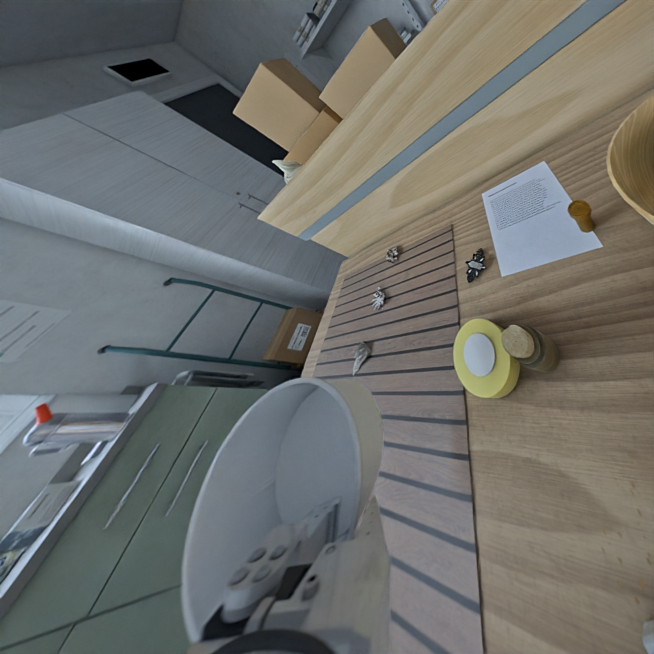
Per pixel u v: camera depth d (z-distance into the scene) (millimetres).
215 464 143
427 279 380
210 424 868
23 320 935
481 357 223
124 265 1204
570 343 204
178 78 1849
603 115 341
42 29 1206
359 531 115
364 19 1823
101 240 1127
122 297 1154
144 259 1269
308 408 198
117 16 1457
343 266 656
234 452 153
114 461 693
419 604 174
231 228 1315
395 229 574
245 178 1508
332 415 193
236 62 2071
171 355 1079
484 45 278
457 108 337
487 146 386
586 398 178
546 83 309
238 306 1499
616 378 174
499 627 146
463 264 347
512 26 263
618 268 212
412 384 287
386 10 1779
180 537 721
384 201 495
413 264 431
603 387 175
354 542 100
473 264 321
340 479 170
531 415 194
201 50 2005
